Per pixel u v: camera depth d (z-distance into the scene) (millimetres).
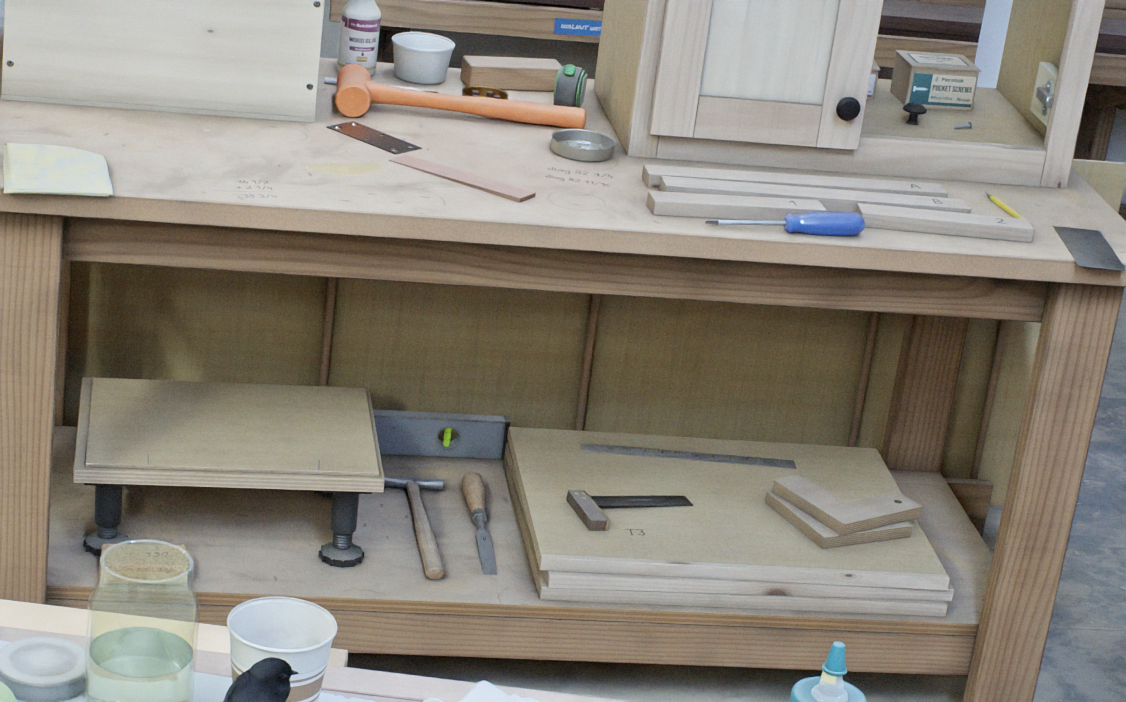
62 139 3085
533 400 3868
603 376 3866
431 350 3808
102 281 3689
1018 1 3579
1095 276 3140
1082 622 3814
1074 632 3779
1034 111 3436
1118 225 3283
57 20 3172
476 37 5184
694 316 3842
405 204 3016
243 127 3217
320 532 3428
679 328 3848
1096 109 5362
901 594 3406
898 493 3547
